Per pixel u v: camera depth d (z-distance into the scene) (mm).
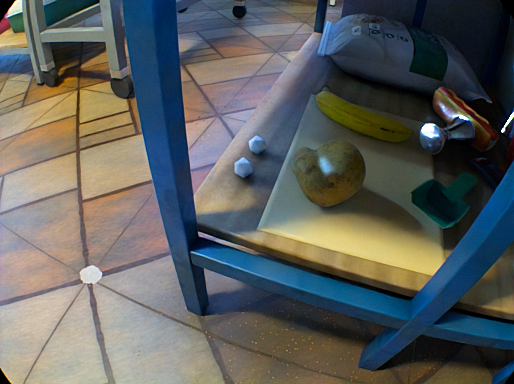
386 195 369
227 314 443
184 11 1530
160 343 404
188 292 393
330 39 621
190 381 371
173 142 230
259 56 1104
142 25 166
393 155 427
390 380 377
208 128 762
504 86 638
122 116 789
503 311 260
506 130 508
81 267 475
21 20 903
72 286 449
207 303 445
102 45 1192
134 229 539
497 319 431
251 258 320
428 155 434
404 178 394
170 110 212
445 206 343
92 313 423
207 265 328
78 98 860
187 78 952
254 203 350
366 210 351
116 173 636
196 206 342
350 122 442
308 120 474
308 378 382
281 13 1594
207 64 1034
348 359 401
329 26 694
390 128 426
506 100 623
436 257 308
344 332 430
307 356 404
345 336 426
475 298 272
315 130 456
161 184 260
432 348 407
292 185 372
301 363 397
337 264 300
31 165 642
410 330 286
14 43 854
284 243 315
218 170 385
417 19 681
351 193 325
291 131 451
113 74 798
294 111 491
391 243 320
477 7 638
